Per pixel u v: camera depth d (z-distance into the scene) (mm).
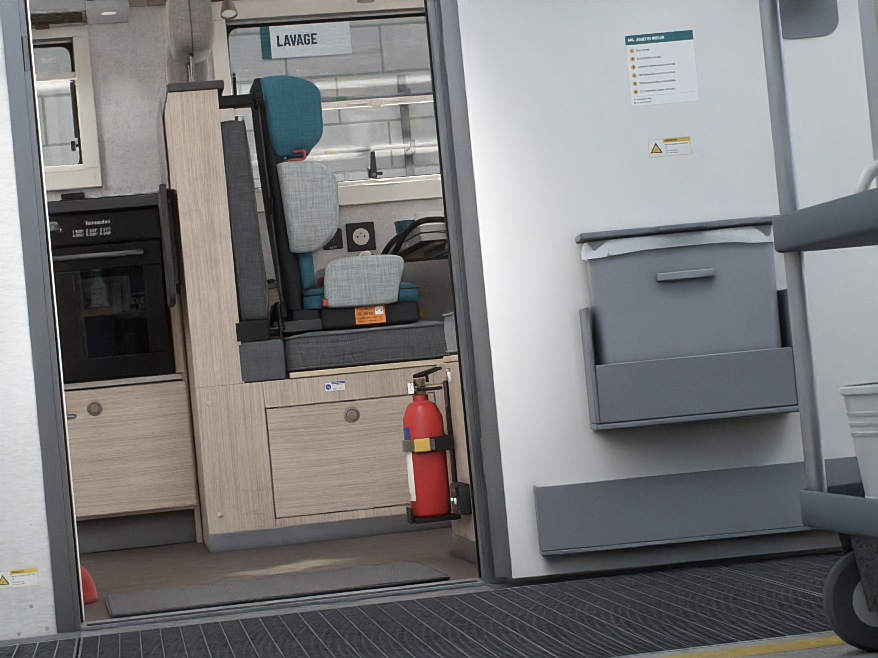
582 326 3424
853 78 3477
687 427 3456
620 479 3402
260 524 4772
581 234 3357
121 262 5070
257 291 4829
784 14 3475
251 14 5734
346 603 3409
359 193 5765
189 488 5094
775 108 2403
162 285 5084
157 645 3083
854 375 3464
